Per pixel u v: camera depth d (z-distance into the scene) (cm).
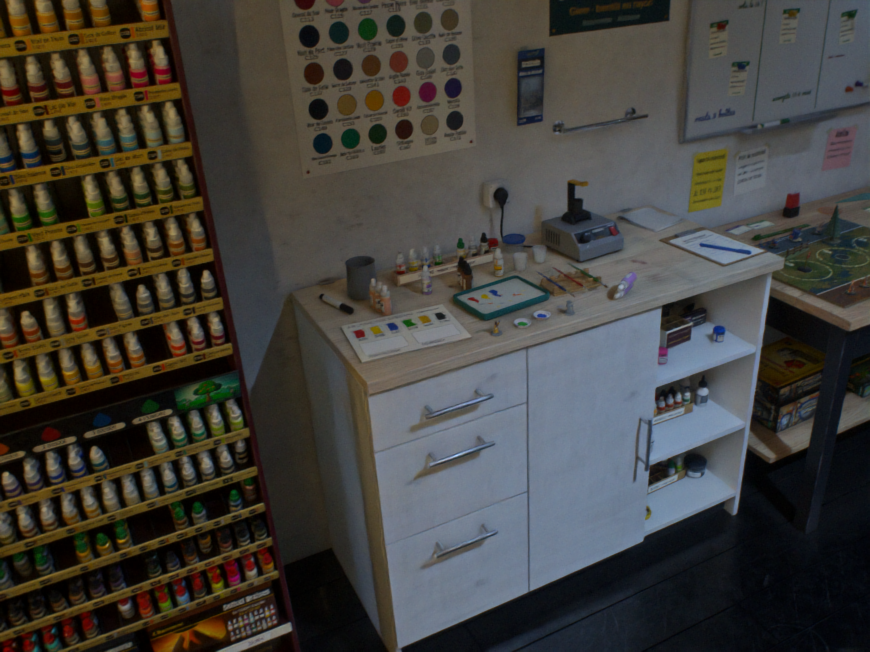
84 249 124.0
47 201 119.0
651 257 214.5
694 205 263.5
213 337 140.3
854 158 291.0
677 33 233.4
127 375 136.1
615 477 214.8
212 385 142.6
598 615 219.6
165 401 140.0
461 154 217.0
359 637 217.9
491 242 220.9
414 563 193.3
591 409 200.0
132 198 131.3
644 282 200.4
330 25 187.5
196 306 136.6
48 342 127.7
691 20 231.7
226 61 180.4
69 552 149.9
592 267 210.9
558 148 230.5
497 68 211.7
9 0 107.2
